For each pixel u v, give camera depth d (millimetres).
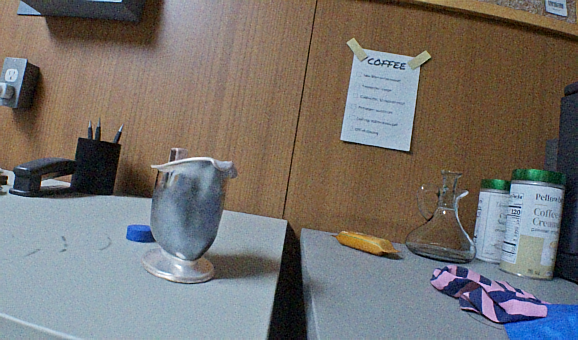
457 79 683
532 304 247
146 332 154
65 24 732
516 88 676
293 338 401
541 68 676
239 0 715
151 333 154
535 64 678
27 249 234
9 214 325
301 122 692
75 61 724
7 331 137
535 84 675
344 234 535
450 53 687
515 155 668
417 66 685
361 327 225
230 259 315
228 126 699
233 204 688
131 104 711
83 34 728
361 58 691
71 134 713
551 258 457
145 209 529
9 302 151
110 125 710
